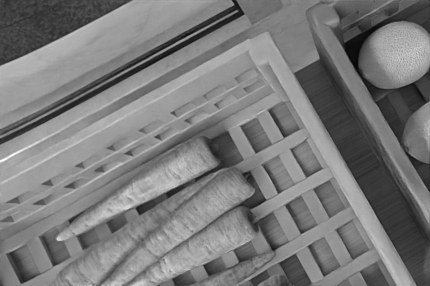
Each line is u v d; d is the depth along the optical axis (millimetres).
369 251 400
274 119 422
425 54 378
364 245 406
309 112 320
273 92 420
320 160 411
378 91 418
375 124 318
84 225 392
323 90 425
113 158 370
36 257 402
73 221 395
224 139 420
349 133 420
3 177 316
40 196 363
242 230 374
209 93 369
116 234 379
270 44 326
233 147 419
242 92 387
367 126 343
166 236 368
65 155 324
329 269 404
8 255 404
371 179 414
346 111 422
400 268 305
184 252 375
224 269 405
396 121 421
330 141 318
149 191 385
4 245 403
